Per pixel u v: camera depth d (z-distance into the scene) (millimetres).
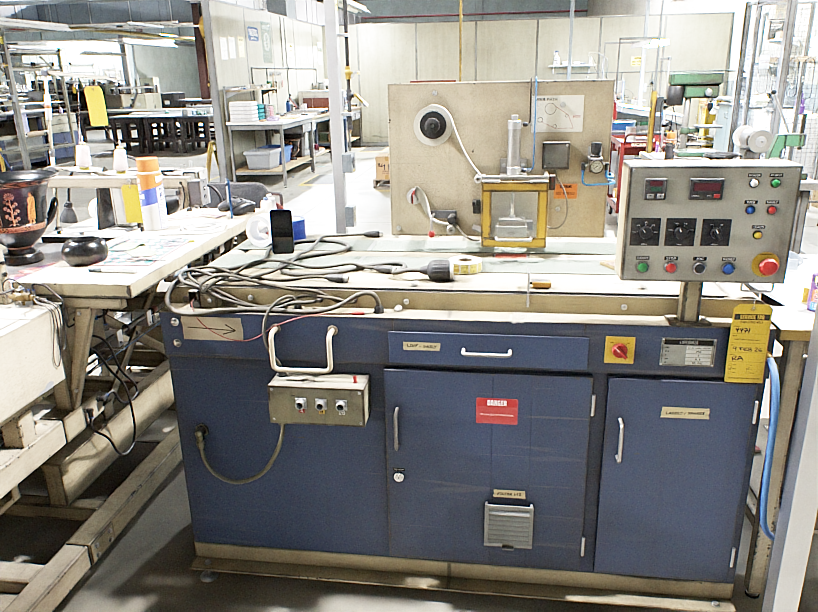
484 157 2103
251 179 10446
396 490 1959
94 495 2579
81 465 2270
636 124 10791
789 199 1526
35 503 2228
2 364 1614
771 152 3905
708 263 1595
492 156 2098
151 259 1998
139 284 1833
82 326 1849
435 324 1787
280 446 1918
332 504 2029
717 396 1735
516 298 1808
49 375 1783
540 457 1861
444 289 1835
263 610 2005
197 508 2104
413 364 1832
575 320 1750
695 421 1765
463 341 1784
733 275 1595
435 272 1881
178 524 2400
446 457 1902
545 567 1970
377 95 14469
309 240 2358
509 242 2047
